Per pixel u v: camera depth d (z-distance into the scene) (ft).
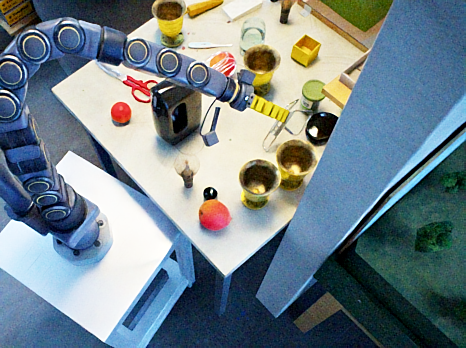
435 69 1.559
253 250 3.475
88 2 4.878
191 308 5.984
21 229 4.129
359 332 5.708
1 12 7.264
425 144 1.864
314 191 2.815
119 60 2.373
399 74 1.697
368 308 3.205
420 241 2.657
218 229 3.439
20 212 3.441
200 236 3.548
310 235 3.295
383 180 2.191
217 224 3.381
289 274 4.256
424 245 2.648
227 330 5.845
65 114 7.266
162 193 3.709
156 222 4.050
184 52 4.215
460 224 2.927
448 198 2.992
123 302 3.811
